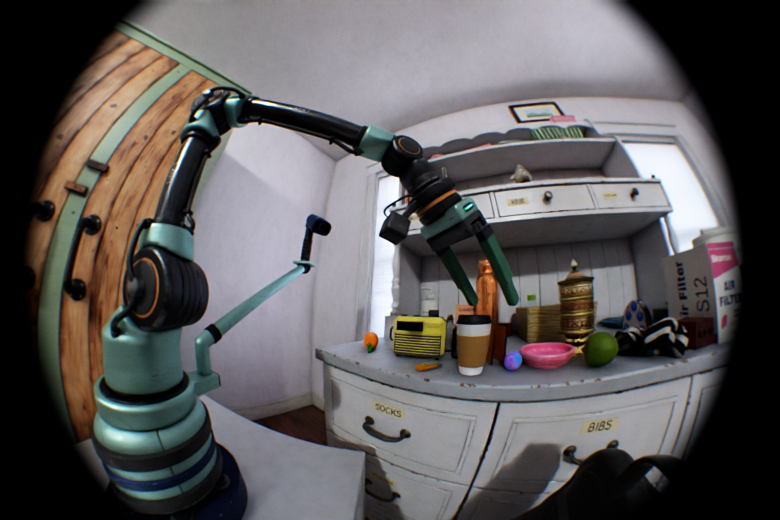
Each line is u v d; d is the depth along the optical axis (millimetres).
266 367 1044
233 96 112
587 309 207
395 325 413
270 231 1211
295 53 558
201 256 749
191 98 243
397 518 167
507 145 549
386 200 1310
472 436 193
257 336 1041
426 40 519
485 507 104
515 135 657
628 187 189
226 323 218
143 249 60
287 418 969
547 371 188
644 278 218
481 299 490
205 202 752
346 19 381
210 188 769
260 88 757
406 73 802
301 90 890
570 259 505
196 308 109
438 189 186
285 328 1255
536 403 157
